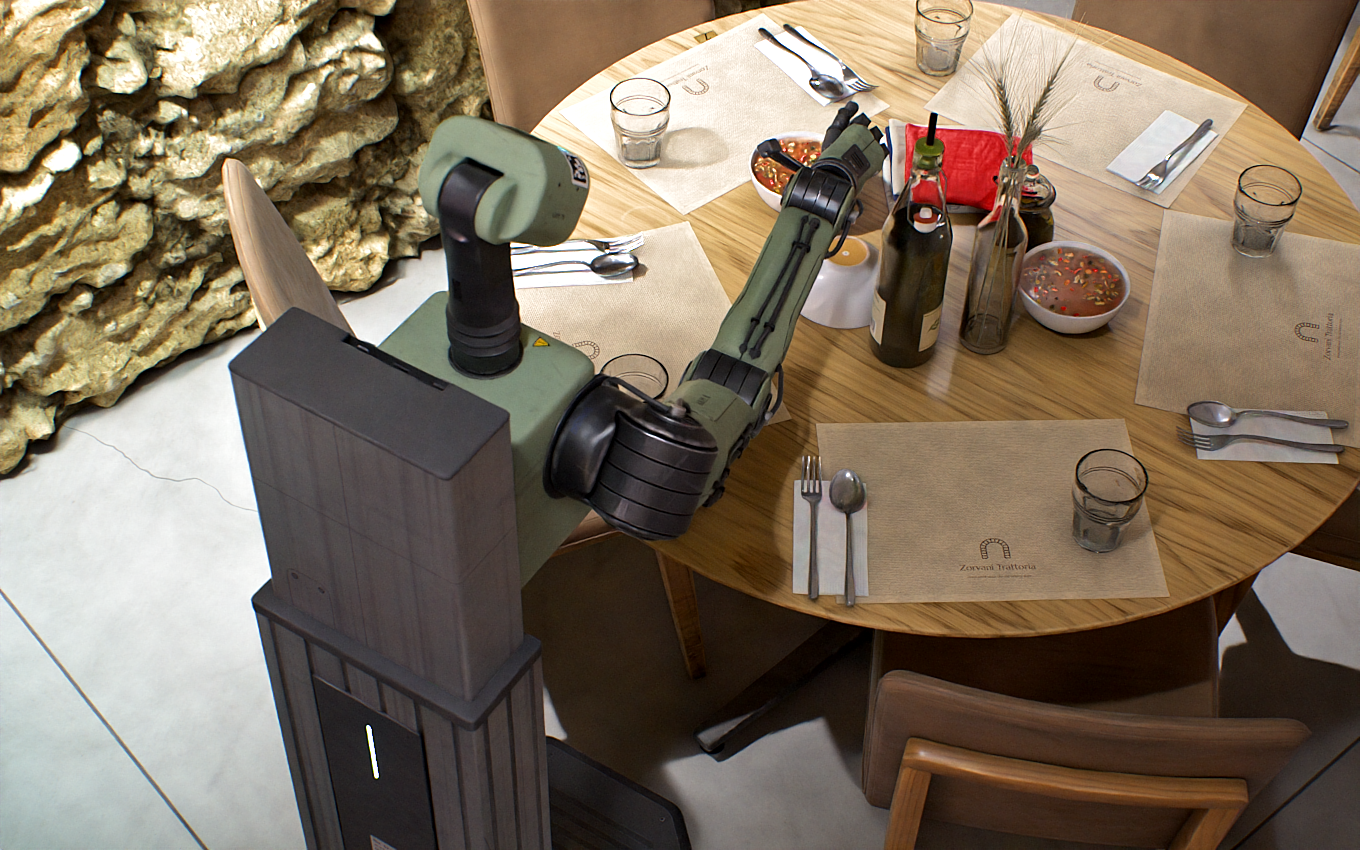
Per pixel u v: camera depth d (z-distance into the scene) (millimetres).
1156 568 2284
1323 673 3127
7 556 3198
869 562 2276
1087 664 2559
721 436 2006
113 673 3054
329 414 1686
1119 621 2235
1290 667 3133
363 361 1728
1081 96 2858
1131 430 2427
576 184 1756
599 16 3209
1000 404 2449
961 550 2292
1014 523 2322
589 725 3018
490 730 1904
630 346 2494
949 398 2453
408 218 3617
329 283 3543
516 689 1918
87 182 3082
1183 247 2650
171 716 3005
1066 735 2051
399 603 1822
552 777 2660
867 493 2345
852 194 2320
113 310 3304
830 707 3054
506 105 3161
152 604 3143
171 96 3122
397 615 1839
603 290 2560
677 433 1832
